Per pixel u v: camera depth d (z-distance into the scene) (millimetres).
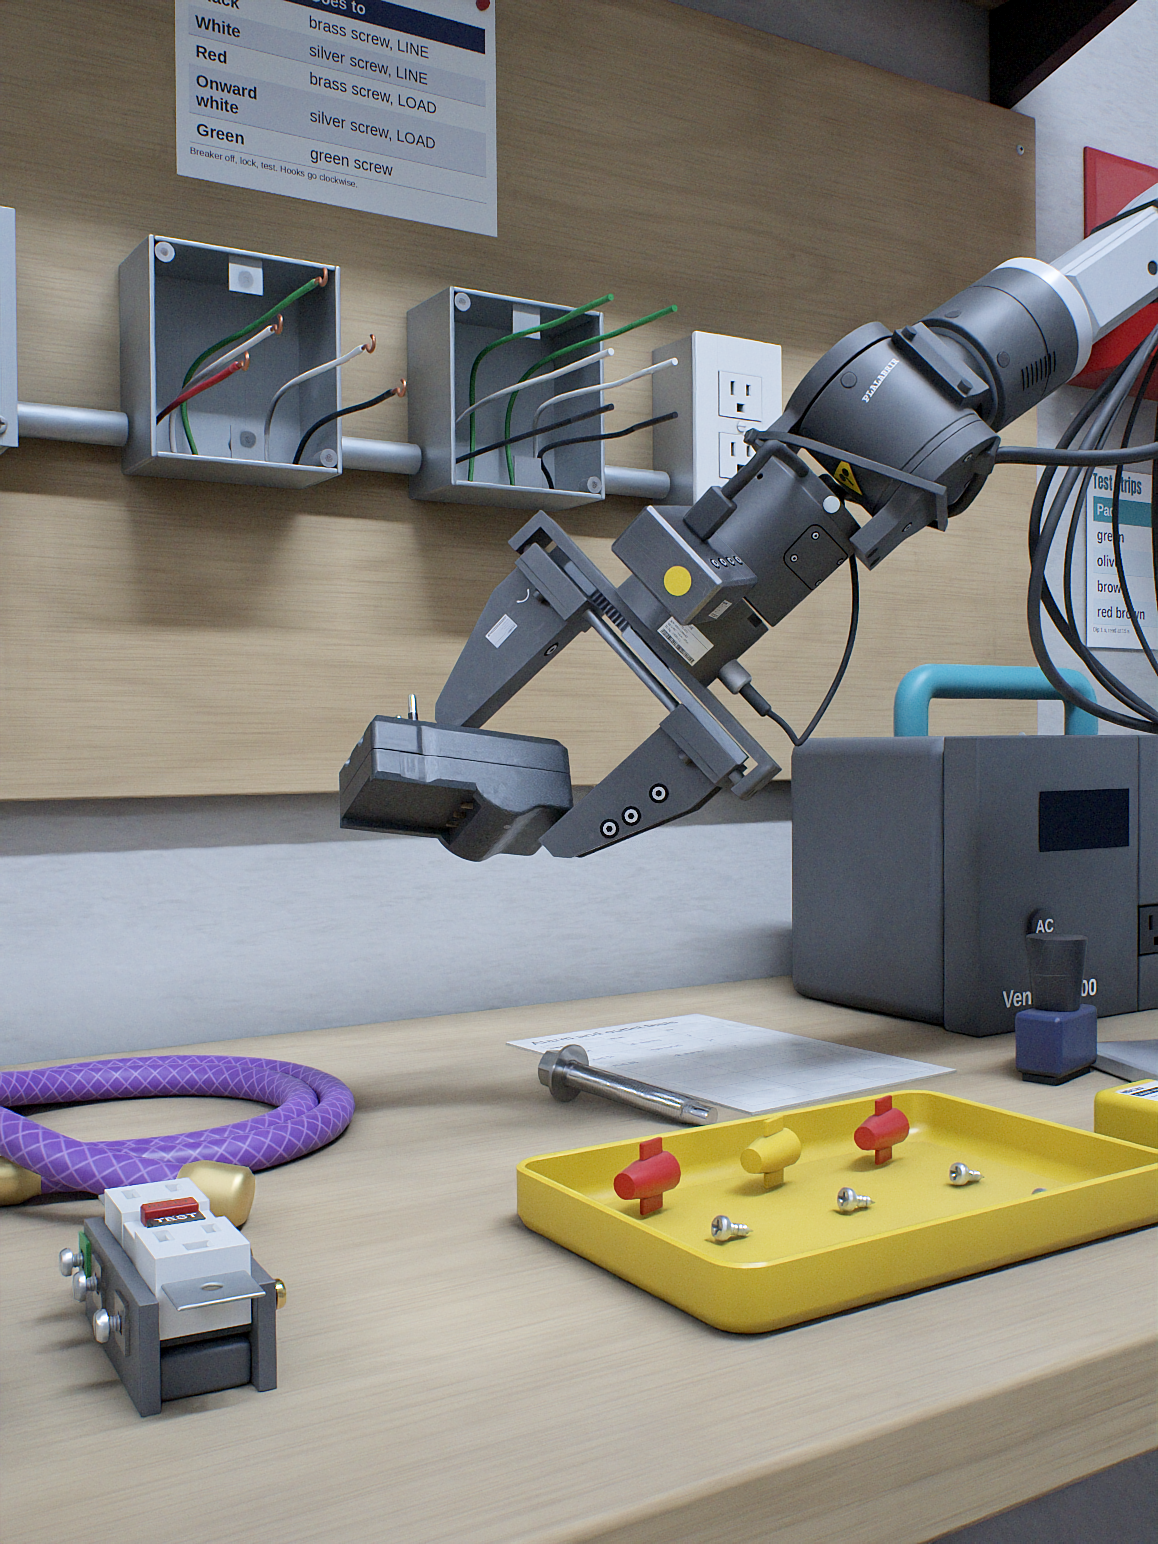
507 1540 310
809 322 1047
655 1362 400
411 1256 485
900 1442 365
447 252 895
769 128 1025
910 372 591
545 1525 316
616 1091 667
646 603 607
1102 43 1239
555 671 940
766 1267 413
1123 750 894
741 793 609
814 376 596
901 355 595
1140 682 1276
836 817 927
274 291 832
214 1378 382
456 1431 360
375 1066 773
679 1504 329
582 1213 474
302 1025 875
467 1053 804
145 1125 656
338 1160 598
